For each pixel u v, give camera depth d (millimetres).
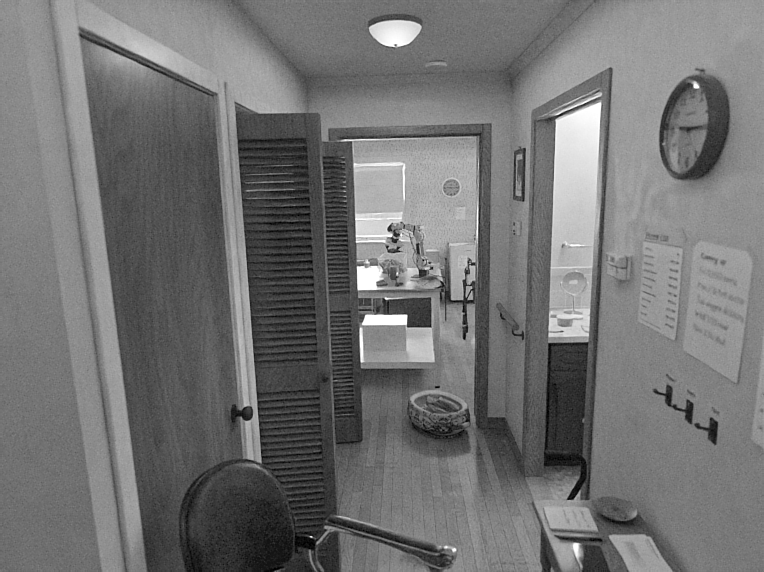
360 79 3269
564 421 3032
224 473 1273
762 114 1006
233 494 1272
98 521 1002
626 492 1662
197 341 1500
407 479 3082
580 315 3294
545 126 2691
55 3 886
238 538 1257
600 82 1782
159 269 1275
